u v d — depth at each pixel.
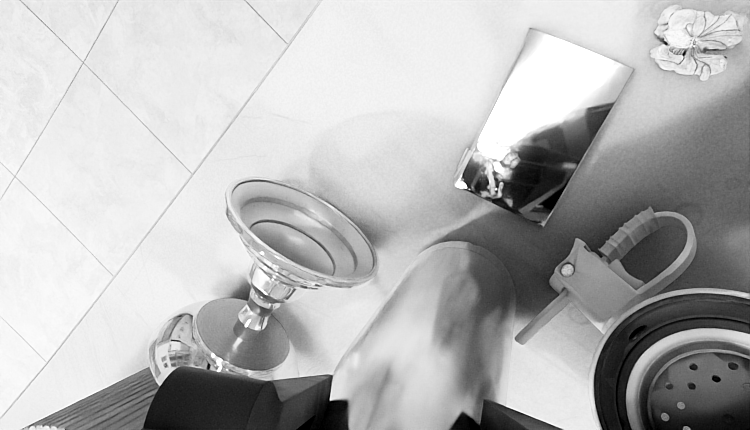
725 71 0.269
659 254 0.297
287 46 0.334
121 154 1.323
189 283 0.400
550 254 0.314
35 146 1.396
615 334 0.255
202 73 1.204
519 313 0.328
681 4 0.268
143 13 1.213
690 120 0.278
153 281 0.410
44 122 1.369
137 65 1.250
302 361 0.386
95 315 0.435
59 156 1.381
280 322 0.384
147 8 1.207
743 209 0.280
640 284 0.268
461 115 0.311
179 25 1.193
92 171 1.362
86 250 1.429
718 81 0.271
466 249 0.299
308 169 0.349
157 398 0.101
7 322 1.577
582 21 0.282
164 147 1.281
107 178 1.353
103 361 0.445
